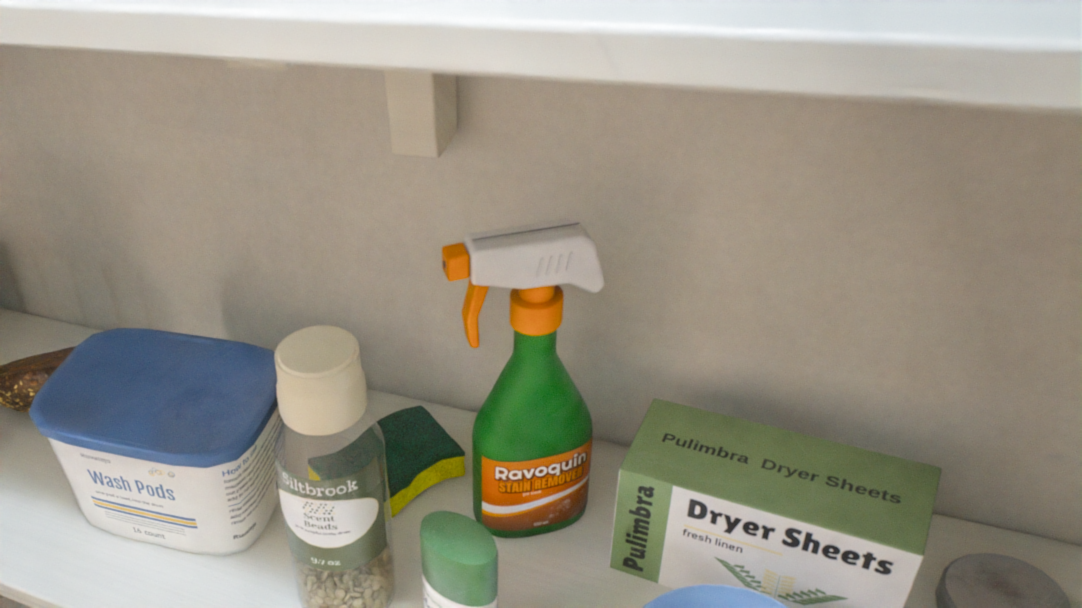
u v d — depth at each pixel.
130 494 0.754
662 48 0.315
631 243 0.687
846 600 0.610
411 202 0.753
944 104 0.288
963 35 0.278
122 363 0.787
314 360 0.587
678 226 0.664
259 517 0.764
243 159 0.805
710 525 0.633
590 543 0.722
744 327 0.684
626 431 0.783
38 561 0.795
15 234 0.998
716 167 0.629
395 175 0.745
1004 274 0.586
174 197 0.866
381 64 0.365
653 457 0.649
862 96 0.297
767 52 0.302
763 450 0.639
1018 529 0.676
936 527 0.686
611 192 0.672
